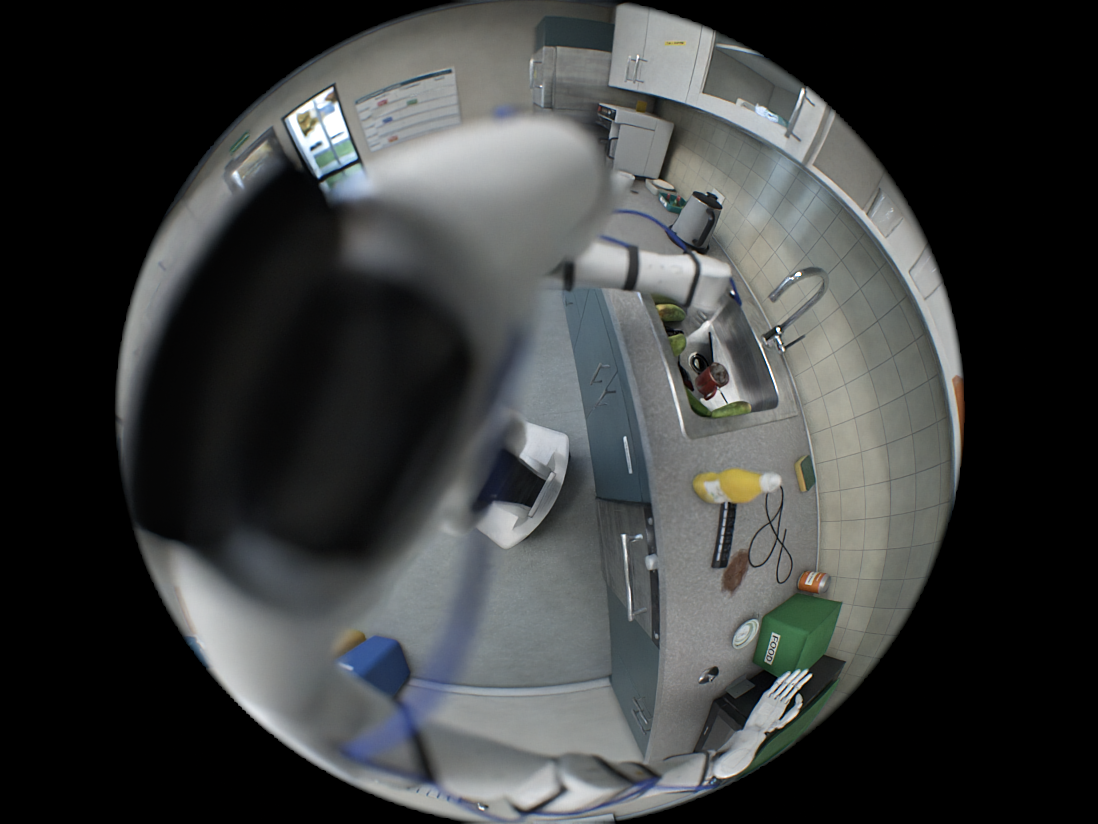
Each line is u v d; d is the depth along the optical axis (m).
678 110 0.502
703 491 0.457
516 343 0.108
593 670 1.001
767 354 0.607
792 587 0.384
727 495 0.388
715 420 0.540
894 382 0.181
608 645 1.064
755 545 0.443
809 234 0.339
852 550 0.263
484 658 1.030
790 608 0.323
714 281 0.356
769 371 0.593
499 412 0.096
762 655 0.288
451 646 0.060
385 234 0.064
